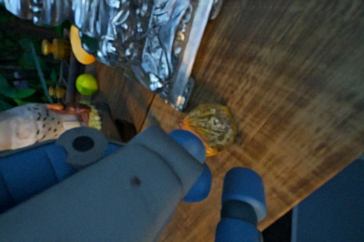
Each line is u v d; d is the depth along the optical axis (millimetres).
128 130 237
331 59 102
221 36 150
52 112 257
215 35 154
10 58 2053
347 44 97
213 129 143
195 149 87
